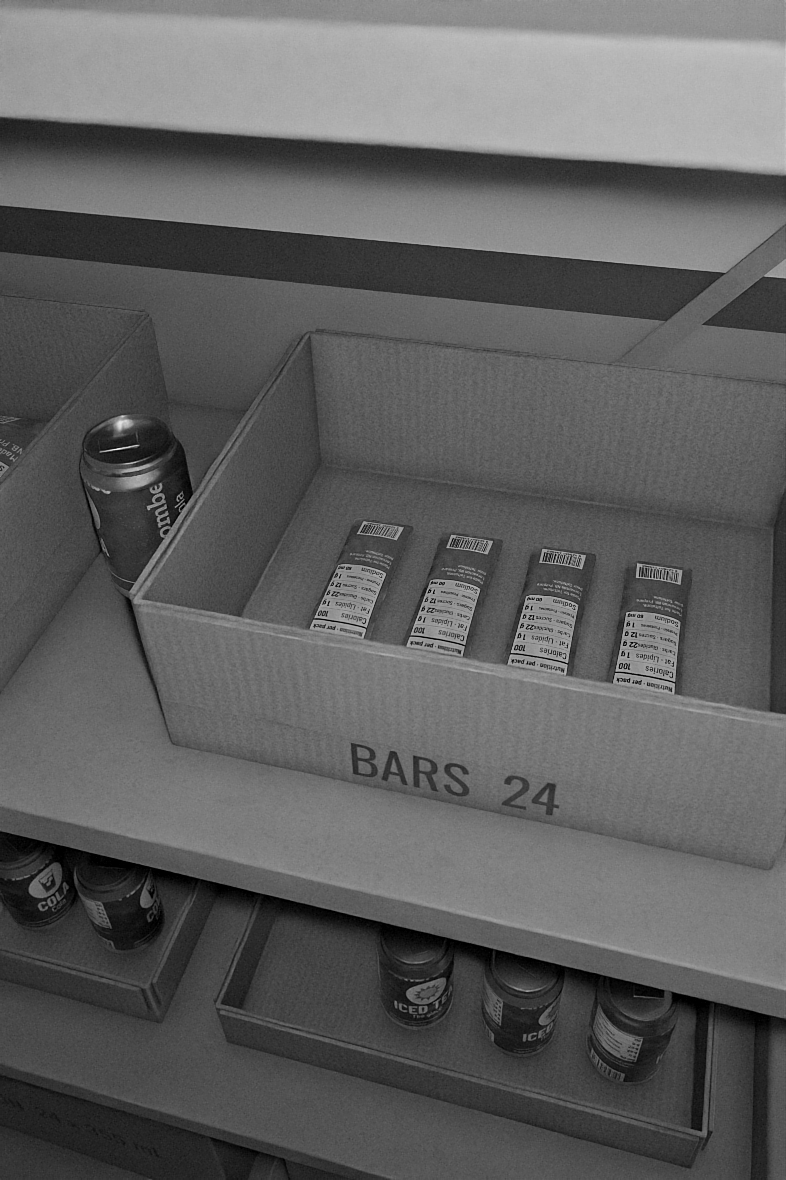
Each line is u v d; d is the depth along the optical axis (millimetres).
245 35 277
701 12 266
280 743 603
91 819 599
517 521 770
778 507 741
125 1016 968
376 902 564
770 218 679
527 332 781
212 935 1024
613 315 754
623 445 742
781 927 537
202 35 280
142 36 285
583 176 694
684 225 697
